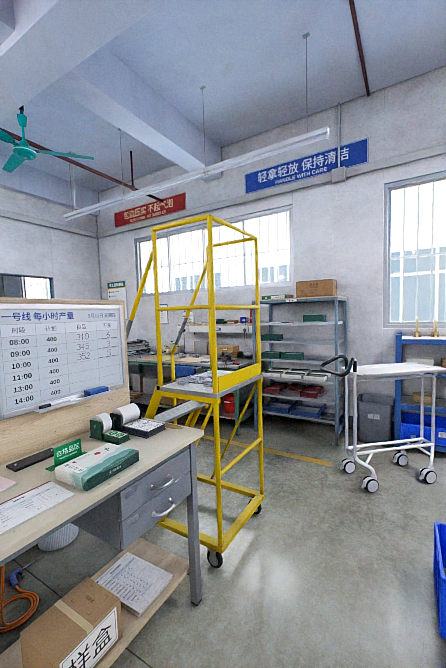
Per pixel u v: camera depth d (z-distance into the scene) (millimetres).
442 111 2950
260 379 2040
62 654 972
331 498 2293
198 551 1478
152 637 1339
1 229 4341
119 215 5340
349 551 1783
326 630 1345
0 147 4056
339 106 3388
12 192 4456
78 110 3384
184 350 4447
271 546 1840
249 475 2655
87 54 2137
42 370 1283
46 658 962
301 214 3723
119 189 5295
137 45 2598
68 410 1397
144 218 5043
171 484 1315
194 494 1445
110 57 2654
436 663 1208
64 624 1068
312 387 3717
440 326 3124
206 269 2210
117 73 2719
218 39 2565
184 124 3535
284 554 1776
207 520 2090
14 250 4488
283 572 1653
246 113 3523
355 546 1819
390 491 2358
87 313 1460
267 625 1375
